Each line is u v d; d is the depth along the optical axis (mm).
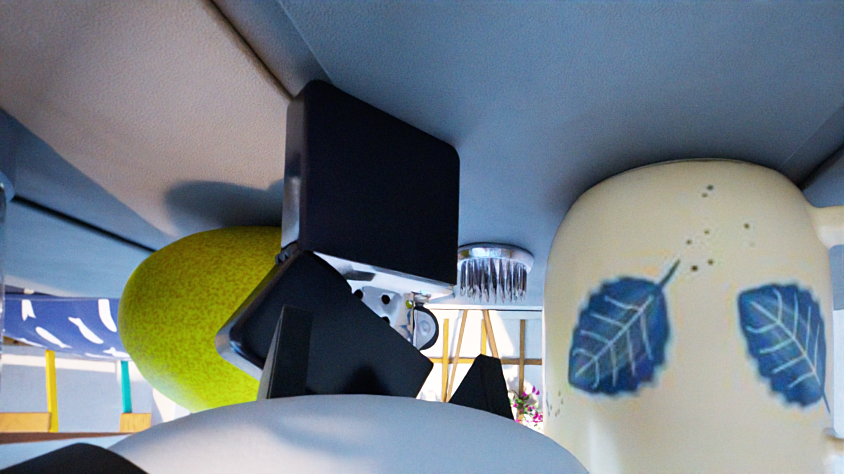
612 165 132
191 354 151
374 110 108
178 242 163
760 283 115
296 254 95
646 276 118
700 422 113
